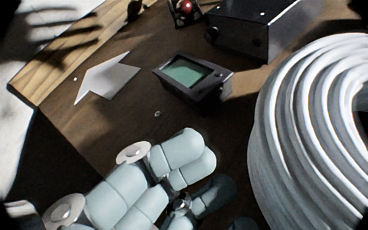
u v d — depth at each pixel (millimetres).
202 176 88
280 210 78
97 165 182
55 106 293
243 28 183
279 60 189
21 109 315
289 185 72
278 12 158
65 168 427
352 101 102
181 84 173
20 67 293
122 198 60
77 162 451
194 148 74
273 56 185
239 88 183
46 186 397
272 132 86
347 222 54
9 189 323
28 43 291
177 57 210
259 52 190
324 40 111
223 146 150
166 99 209
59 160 409
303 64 103
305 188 68
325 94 87
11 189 327
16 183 335
